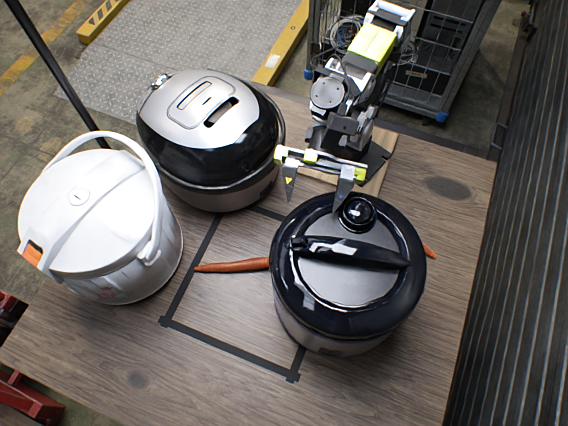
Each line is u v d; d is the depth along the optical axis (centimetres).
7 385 141.9
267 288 94.9
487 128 213.1
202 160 85.0
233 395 84.8
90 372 87.2
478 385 122.9
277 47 229.3
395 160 110.0
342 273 70.3
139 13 250.6
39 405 138.9
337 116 62.5
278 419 82.7
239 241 100.2
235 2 253.6
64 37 248.9
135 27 245.0
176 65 230.3
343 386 85.3
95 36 241.4
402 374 86.1
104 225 74.0
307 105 118.9
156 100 91.2
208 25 244.5
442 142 112.8
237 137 84.3
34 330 91.3
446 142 112.8
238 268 95.1
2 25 255.3
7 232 190.5
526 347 102.5
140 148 77.5
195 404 84.1
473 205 103.6
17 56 242.5
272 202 104.9
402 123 215.2
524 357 101.6
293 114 117.5
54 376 86.9
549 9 211.0
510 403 99.6
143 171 80.9
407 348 88.4
